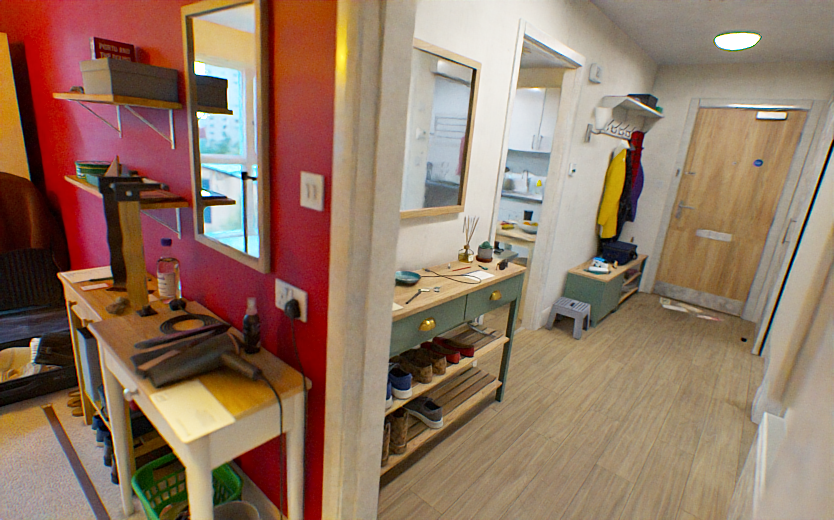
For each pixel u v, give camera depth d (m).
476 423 2.230
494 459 1.985
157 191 1.601
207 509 1.003
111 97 1.293
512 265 2.252
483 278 1.975
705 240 4.339
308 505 1.314
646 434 2.280
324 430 1.186
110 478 1.676
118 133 1.899
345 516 1.221
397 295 1.657
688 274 4.484
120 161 1.942
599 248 4.365
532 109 4.947
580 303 3.528
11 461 1.709
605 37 3.120
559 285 3.694
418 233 1.983
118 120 1.859
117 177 1.198
